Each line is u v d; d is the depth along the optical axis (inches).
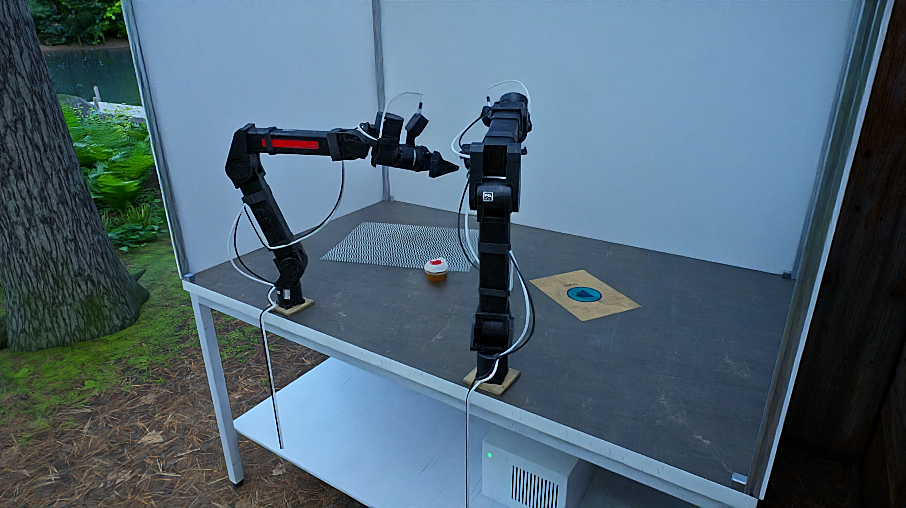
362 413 72.26
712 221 62.81
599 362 45.48
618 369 44.53
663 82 60.93
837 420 74.80
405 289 58.50
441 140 79.63
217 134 61.80
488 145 36.94
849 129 24.28
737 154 59.20
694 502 35.13
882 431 69.11
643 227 67.44
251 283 60.33
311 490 71.92
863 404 72.40
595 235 71.25
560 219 73.26
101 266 108.50
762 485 31.86
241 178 48.61
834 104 52.53
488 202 37.36
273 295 57.57
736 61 56.49
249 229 67.97
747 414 39.21
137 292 120.35
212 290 58.84
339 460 64.48
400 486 60.73
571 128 68.41
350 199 82.05
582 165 69.17
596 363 45.36
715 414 39.26
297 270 52.33
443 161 50.75
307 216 75.56
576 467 54.13
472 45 72.14
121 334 109.14
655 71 61.02
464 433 68.49
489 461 57.25
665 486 35.94
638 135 64.25
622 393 41.64
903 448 58.42
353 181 81.82
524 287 37.91
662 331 49.91
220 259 65.35
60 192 100.32
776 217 59.08
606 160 67.28
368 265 64.47
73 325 105.82
